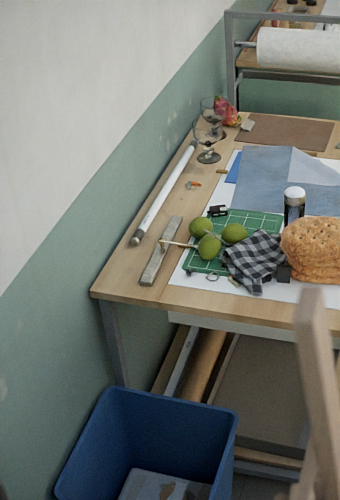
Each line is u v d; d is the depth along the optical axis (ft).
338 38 7.796
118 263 5.787
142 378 7.302
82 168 5.194
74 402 5.592
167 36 6.655
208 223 5.879
